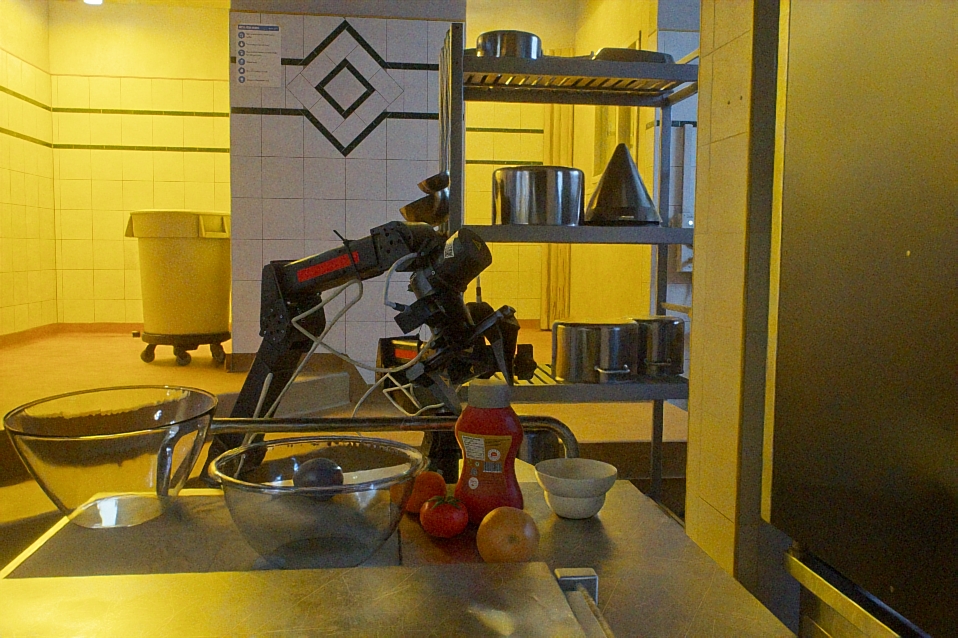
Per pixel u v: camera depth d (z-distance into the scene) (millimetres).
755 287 1667
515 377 2869
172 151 5575
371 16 4010
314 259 1209
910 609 1191
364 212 4078
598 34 5410
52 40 5442
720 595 841
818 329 1442
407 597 747
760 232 1661
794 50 1529
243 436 1312
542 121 6199
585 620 722
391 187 4084
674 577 886
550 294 6238
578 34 5957
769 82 1639
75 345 5063
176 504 1116
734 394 1709
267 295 1241
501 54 2653
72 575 871
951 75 1108
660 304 3242
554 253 6205
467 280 1093
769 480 1618
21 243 5014
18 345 4949
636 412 3973
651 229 2713
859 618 1383
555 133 6139
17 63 4952
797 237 1516
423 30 4045
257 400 1289
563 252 6182
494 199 2789
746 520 1703
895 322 1227
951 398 1106
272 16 3959
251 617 703
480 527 896
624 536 1012
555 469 1142
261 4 3956
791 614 1730
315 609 720
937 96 1136
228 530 1013
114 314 5610
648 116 4309
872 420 1284
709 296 1840
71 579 778
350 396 4125
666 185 3214
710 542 1831
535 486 1223
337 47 4004
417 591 760
